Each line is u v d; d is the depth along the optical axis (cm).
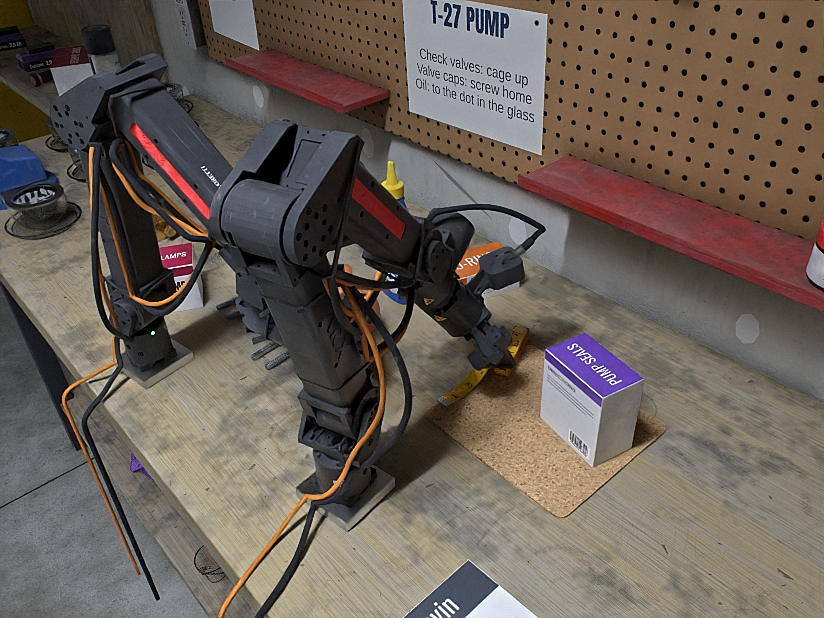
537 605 71.2
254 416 94.7
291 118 164.6
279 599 73.0
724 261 79.5
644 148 94.0
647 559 74.9
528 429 90.2
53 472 209.2
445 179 131.6
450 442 89.4
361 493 81.1
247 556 77.3
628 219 87.1
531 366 99.9
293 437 91.3
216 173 76.0
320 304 63.9
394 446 89.3
